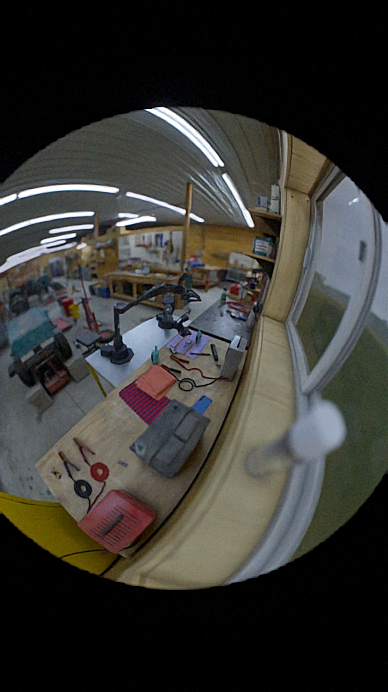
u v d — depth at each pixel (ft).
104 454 1.577
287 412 1.016
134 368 3.383
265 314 2.707
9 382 4.655
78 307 10.483
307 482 0.412
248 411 1.076
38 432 3.400
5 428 2.658
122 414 2.158
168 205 11.622
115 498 0.846
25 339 3.202
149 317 11.166
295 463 0.372
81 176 2.797
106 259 13.970
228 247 22.076
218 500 0.532
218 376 2.960
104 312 11.791
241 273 23.506
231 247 21.799
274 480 0.575
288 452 0.407
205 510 0.489
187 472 1.509
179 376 2.916
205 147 1.746
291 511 0.295
